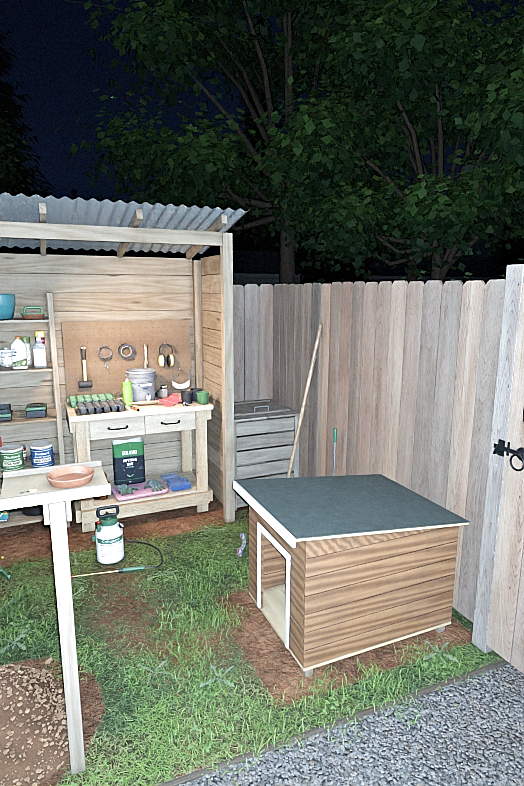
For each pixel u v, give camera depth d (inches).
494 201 301.09
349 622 93.15
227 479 151.06
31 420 141.51
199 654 97.43
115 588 119.96
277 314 180.41
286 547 93.72
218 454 162.74
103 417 141.75
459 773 74.28
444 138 399.32
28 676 84.74
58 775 73.73
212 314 157.59
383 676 92.74
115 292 158.16
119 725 82.24
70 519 67.31
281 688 89.87
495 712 85.05
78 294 154.05
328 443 154.47
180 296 166.35
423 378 113.64
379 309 126.44
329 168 350.82
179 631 103.37
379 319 126.75
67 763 75.59
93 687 90.13
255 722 82.80
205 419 155.94
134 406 151.75
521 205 309.68
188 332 168.51
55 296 151.64
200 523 153.41
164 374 167.87
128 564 130.51
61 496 61.75
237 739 79.68
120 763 75.60
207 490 160.51
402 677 92.53
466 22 301.53
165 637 103.06
